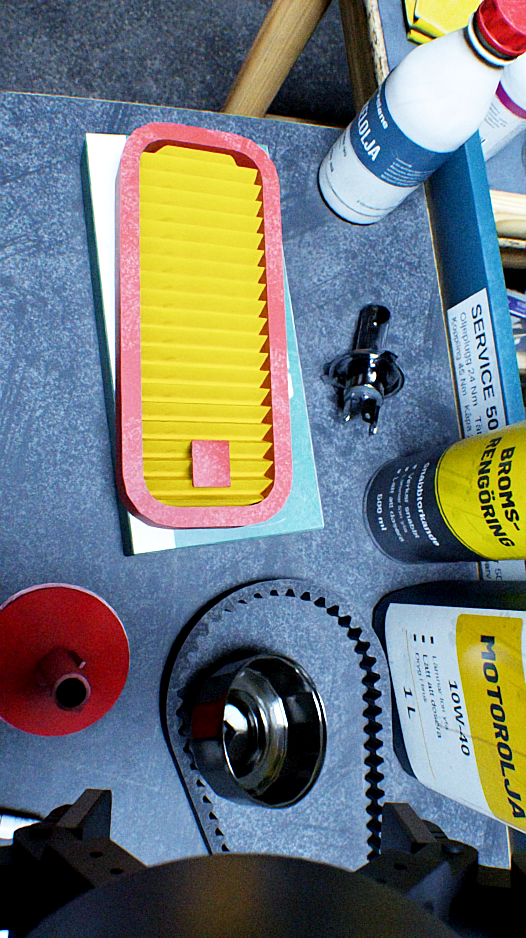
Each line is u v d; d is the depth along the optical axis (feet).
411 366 1.422
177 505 1.070
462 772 1.089
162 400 1.108
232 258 1.156
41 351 1.154
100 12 4.251
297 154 1.383
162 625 1.177
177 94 4.383
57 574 1.124
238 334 1.118
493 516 0.990
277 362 1.128
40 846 0.465
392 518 1.243
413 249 1.460
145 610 1.169
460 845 0.502
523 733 0.933
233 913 0.210
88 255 1.202
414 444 1.403
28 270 1.161
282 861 0.257
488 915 0.474
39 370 1.150
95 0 4.247
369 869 0.421
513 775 0.967
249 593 1.182
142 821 1.125
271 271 1.143
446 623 1.087
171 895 0.228
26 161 1.179
